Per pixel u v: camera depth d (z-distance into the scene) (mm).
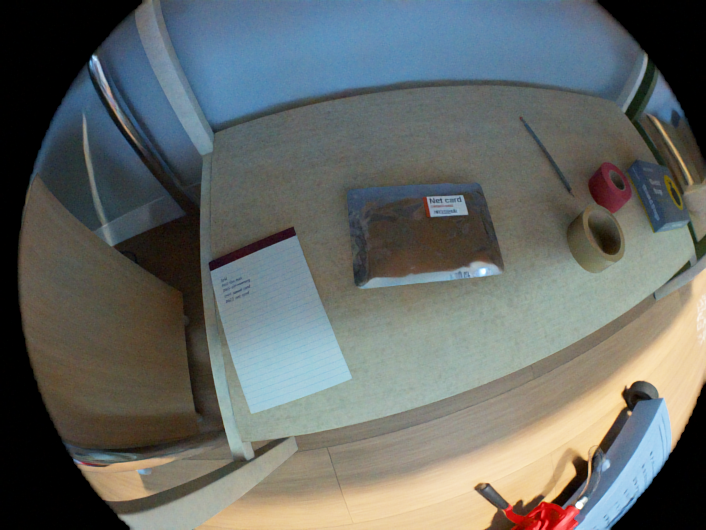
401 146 452
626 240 401
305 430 315
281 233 392
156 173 471
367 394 331
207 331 369
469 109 489
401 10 371
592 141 483
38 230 158
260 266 376
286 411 322
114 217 596
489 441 531
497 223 406
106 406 246
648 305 621
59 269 210
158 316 453
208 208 434
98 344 272
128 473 456
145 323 406
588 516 287
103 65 200
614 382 554
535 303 366
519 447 521
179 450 317
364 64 476
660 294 593
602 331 603
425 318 361
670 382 524
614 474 333
